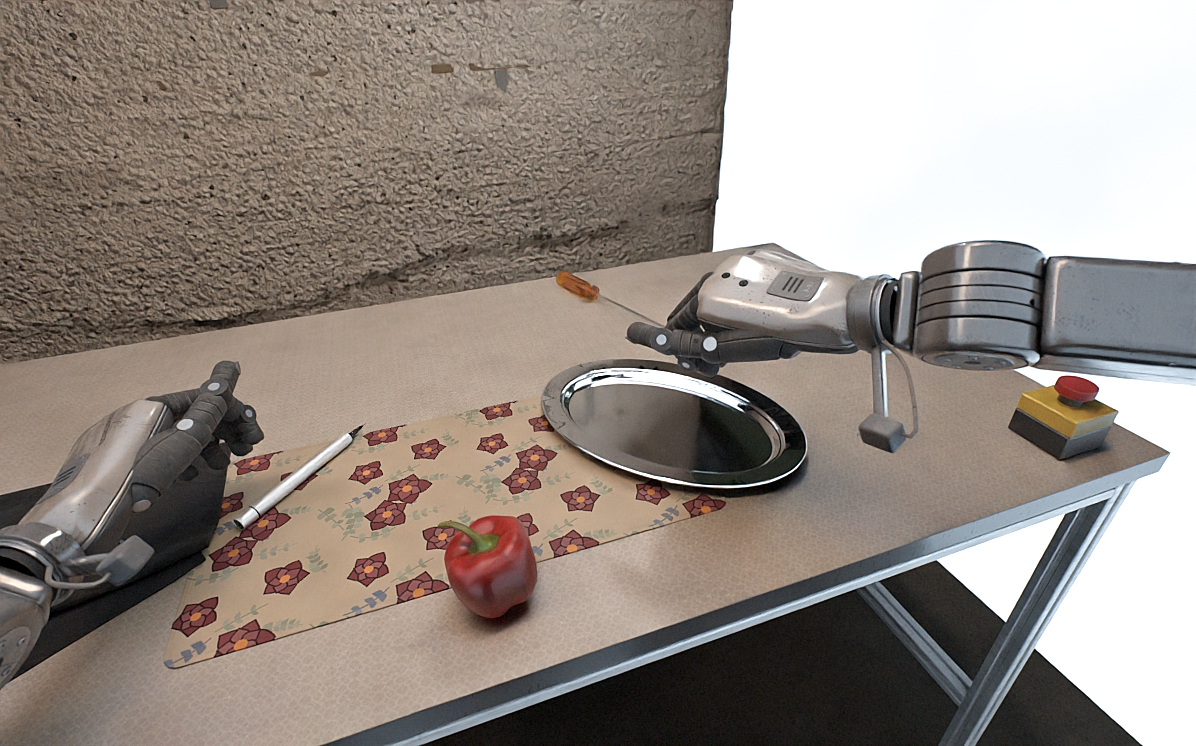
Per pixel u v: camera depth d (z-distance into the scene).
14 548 0.408
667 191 1.569
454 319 1.048
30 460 0.739
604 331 0.992
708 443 0.723
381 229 1.361
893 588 1.451
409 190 1.341
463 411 0.803
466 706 0.474
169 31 1.069
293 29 1.131
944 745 1.077
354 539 0.608
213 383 0.559
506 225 1.460
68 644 0.514
